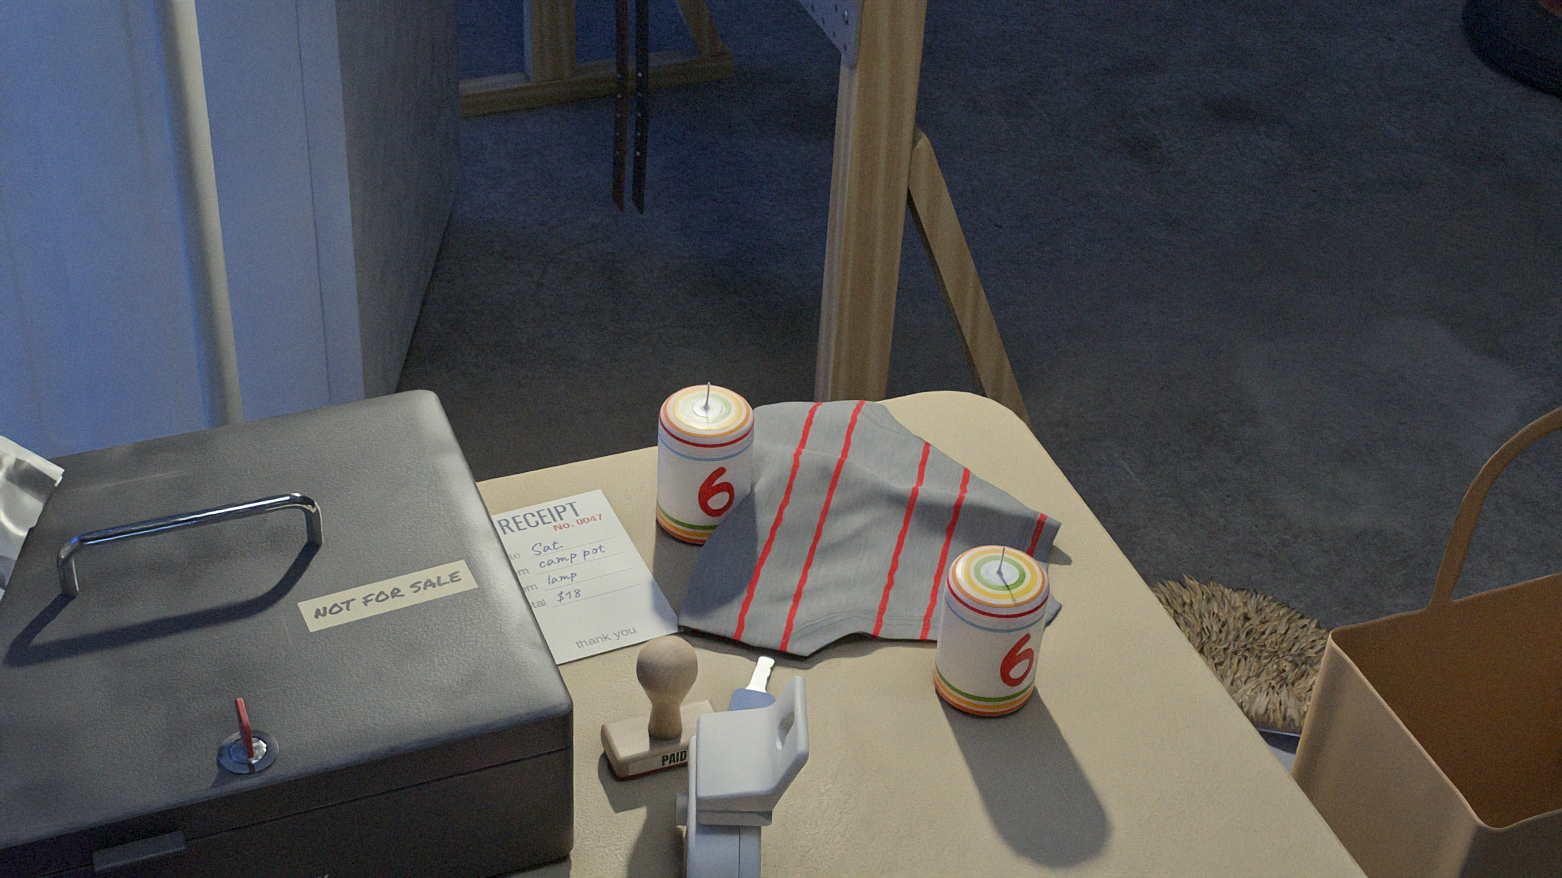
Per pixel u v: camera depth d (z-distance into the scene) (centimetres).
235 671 106.0
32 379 234.4
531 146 305.6
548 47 308.6
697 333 273.8
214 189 170.5
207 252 172.7
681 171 302.5
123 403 235.6
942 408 142.4
